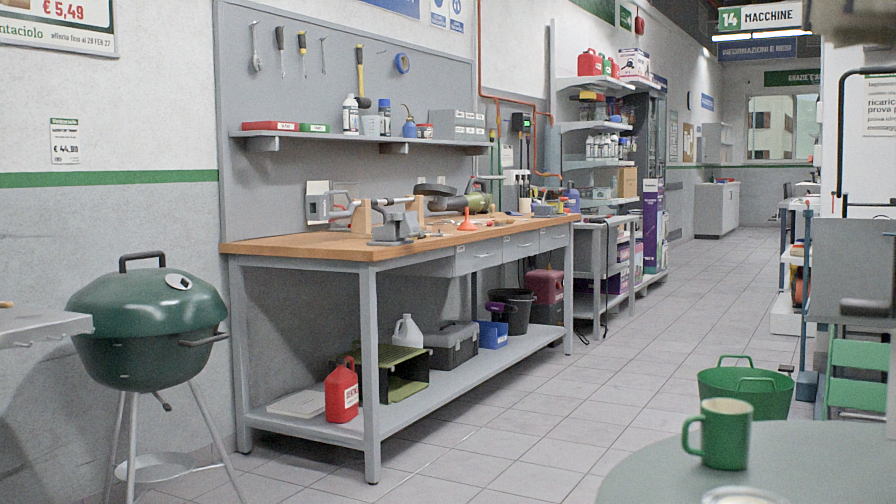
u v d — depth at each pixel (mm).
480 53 4966
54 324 1638
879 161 3816
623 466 1158
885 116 3775
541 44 6022
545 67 6117
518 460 3032
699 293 6952
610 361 4564
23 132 2280
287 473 2923
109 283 2148
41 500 2373
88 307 2083
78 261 2470
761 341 5006
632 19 8423
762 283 7480
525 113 5547
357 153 3802
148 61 2687
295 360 3484
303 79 3407
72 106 2426
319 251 2773
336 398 2967
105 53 2510
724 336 5175
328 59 3562
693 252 10273
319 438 2909
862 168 3858
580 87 6654
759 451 1205
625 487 1081
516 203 5678
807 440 1247
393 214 2789
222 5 2942
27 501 2329
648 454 1205
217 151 3005
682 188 11225
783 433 1283
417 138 4180
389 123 3837
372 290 2734
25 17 2255
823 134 3934
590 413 3601
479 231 3416
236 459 3070
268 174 3229
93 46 2472
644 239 7188
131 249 2658
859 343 1613
